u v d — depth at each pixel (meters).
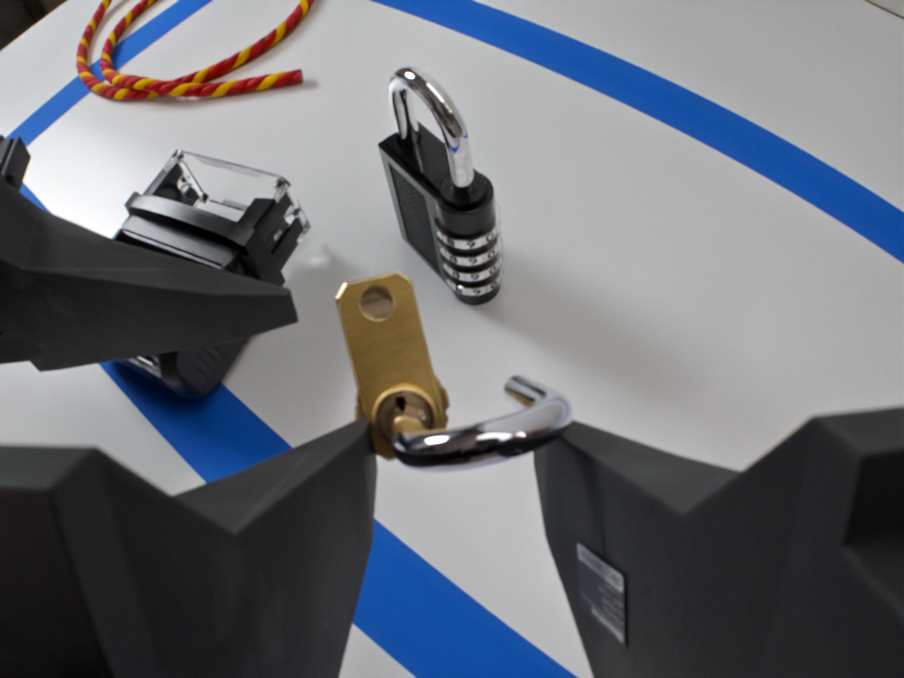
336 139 0.332
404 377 0.106
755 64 0.336
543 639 0.209
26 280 0.119
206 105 0.361
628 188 0.297
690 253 0.276
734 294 0.264
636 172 0.301
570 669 0.203
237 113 0.353
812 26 0.353
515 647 0.208
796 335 0.252
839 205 0.282
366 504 0.097
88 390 0.274
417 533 0.231
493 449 0.074
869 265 0.264
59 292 0.123
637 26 0.358
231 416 0.261
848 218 0.278
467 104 0.335
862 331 0.249
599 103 0.327
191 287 0.123
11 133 0.383
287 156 0.330
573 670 0.202
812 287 0.262
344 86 0.353
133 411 0.267
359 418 0.114
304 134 0.337
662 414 0.243
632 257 0.278
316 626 0.074
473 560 0.225
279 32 0.378
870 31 0.350
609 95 0.329
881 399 0.234
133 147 0.352
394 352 0.106
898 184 0.286
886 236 0.271
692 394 0.245
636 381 0.251
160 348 0.143
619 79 0.335
